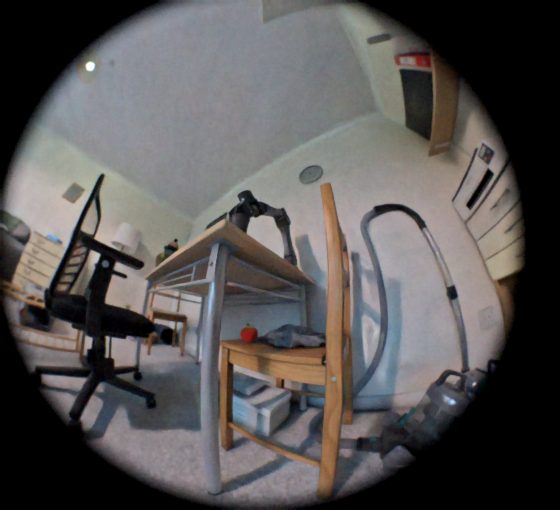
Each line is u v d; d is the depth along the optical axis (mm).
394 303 454
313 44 414
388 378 308
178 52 419
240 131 1302
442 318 260
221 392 295
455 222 312
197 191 2115
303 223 1010
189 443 156
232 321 1039
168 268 569
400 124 661
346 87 723
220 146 1463
